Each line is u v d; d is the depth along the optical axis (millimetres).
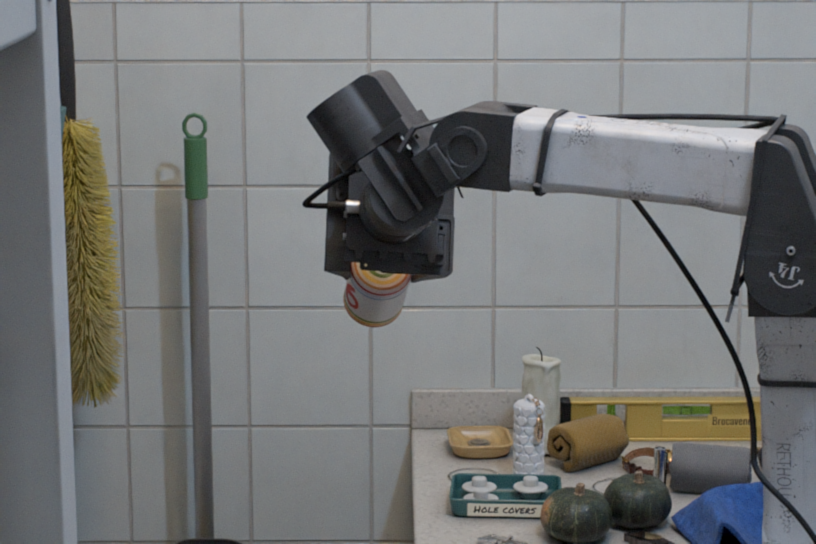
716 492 1994
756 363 2366
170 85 2291
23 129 624
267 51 2283
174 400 2372
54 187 638
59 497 651
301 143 2306
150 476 2393
